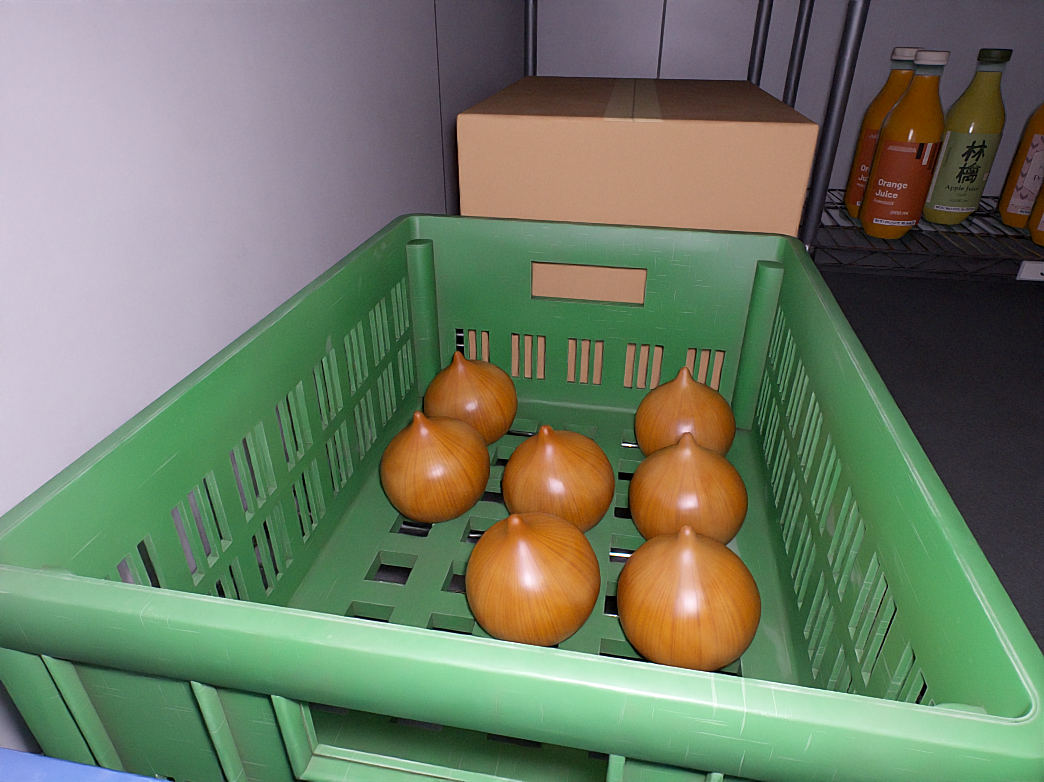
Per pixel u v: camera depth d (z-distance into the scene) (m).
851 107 1.297
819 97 1.298
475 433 0.444
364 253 0.439
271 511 0.352
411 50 0.740
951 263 1.405
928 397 0.980
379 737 0.313
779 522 0.414
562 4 1.297
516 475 0.414
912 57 1.013
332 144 0.580
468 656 0.165
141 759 0.228
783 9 1.238
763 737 0.156
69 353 0.331
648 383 0.552
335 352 0.410
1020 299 1.322
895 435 0.253
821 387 0.350
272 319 0.342
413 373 0.559
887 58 1.247
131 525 0.252
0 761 0.141
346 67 0.592
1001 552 0.699
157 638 0.179
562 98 0.605
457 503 0.422
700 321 0.518
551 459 0.405
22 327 0.304
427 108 0.809
